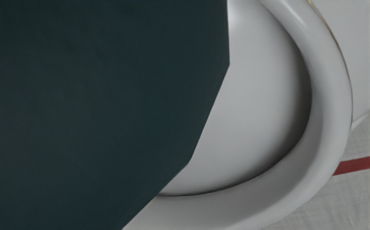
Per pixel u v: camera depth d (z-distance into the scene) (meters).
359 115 0.110
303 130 0.105
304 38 0.083
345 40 0.093
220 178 0.117
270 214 0.110
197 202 0.119
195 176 0.118
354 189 0.272
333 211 0.286
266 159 0.111
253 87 0.100
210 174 0.116
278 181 0.108
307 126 0.100
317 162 0.099
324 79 0.087
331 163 0.098
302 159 0.102
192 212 0.119
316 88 0.089
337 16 0.090
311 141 0.098
